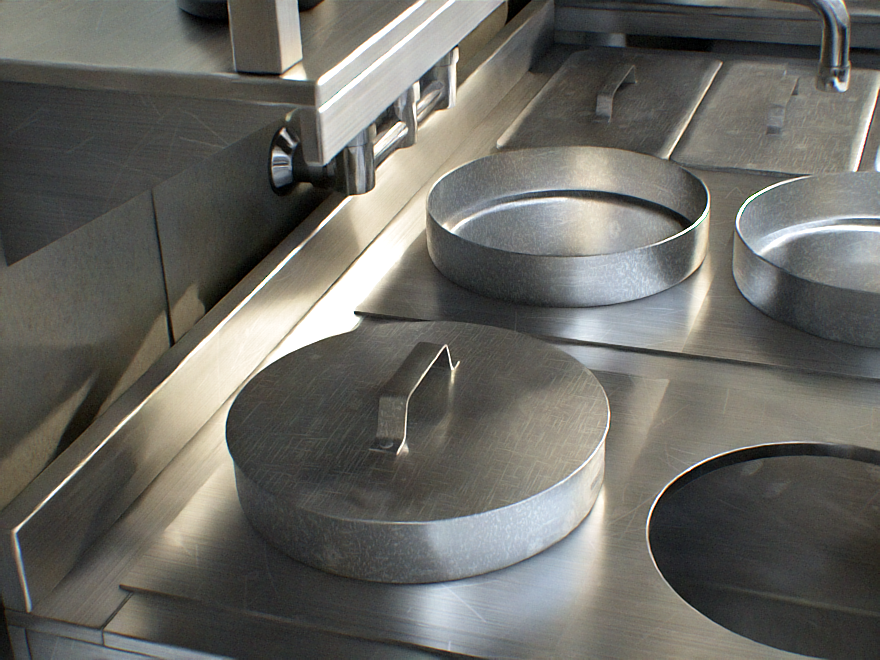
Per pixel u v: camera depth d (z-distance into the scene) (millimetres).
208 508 946
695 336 1120
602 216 1361
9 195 844
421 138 1390
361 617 844
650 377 1069
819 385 1055
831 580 1085
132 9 797
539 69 1705
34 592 862
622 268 1157
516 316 1161
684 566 1124
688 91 1604
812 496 1058
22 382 901
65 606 869
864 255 1289
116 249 984
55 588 884
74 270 940
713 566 1115
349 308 1192
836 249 1287
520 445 904
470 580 869
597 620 833
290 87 681
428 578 865
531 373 981
